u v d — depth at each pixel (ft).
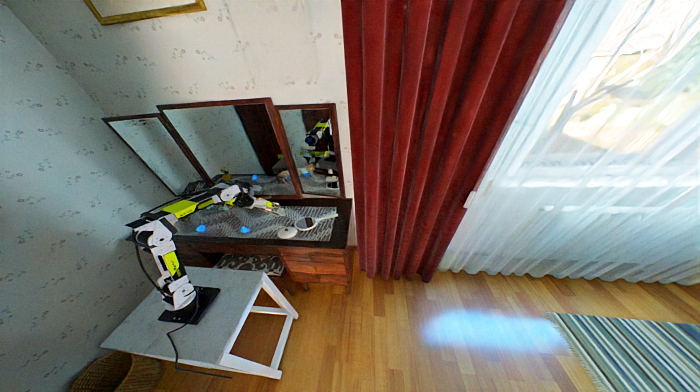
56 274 2.922
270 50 2.532
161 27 2.489
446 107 2.066
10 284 2.547
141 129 3.292
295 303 4.443
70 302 3.060
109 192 3.514
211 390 3.301
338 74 2.638
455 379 3.190
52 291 2.885
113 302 3.577
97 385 3.175
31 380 2.709
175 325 2.256
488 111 2.046
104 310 3.455
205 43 2.557
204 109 3.008
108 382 3.307
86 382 3.239
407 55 1.673
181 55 2.685
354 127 2.335
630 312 3.802
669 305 3.852
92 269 3.302
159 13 2.347
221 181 4.074
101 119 3.404
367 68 1.772
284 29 2.368
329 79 2.691
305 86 2.787
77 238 3.130
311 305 4.378
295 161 3.483
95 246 3.337
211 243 3.308
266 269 3.733
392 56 1.821
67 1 2.409
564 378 3.106
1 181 2.481
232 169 3.807
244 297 2.481
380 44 1.646
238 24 2.383
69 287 3.049
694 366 3.098
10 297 2.547
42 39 2.735
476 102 1.862
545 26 1.459
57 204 2.928
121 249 3.689
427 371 3.299
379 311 4.163
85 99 3.211
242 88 2.900
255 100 2.838
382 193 3.041
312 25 2.314
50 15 2.529
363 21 1.574
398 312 4.118
